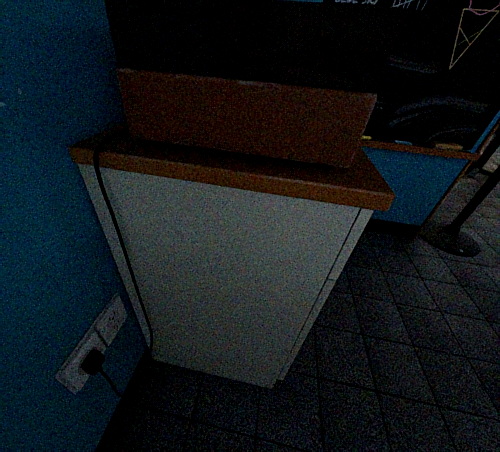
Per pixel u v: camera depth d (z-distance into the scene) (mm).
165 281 515
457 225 1466
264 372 712
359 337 954
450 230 1492
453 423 746
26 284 325
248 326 564
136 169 339
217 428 696
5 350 311
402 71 1023
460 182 2311
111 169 357
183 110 307
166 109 311
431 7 893
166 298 558
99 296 487
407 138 1177
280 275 431
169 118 317
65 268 387
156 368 811
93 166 360
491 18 881
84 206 405
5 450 336
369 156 1271
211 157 343
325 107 274
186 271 478
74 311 424
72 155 346
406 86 1052
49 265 356
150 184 361
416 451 686
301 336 550
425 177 1282
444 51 959
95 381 525
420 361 896
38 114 301
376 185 307
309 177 312
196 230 402
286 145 309
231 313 543
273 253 400
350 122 279
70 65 334
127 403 693
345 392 794
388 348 926
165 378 789
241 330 582
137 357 721
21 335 330
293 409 746
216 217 376
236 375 771
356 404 768
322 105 273
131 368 693
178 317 604
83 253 421
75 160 350
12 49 261
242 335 597
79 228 402
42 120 308
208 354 710
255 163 337
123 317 573
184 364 800
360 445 688
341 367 857
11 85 266
